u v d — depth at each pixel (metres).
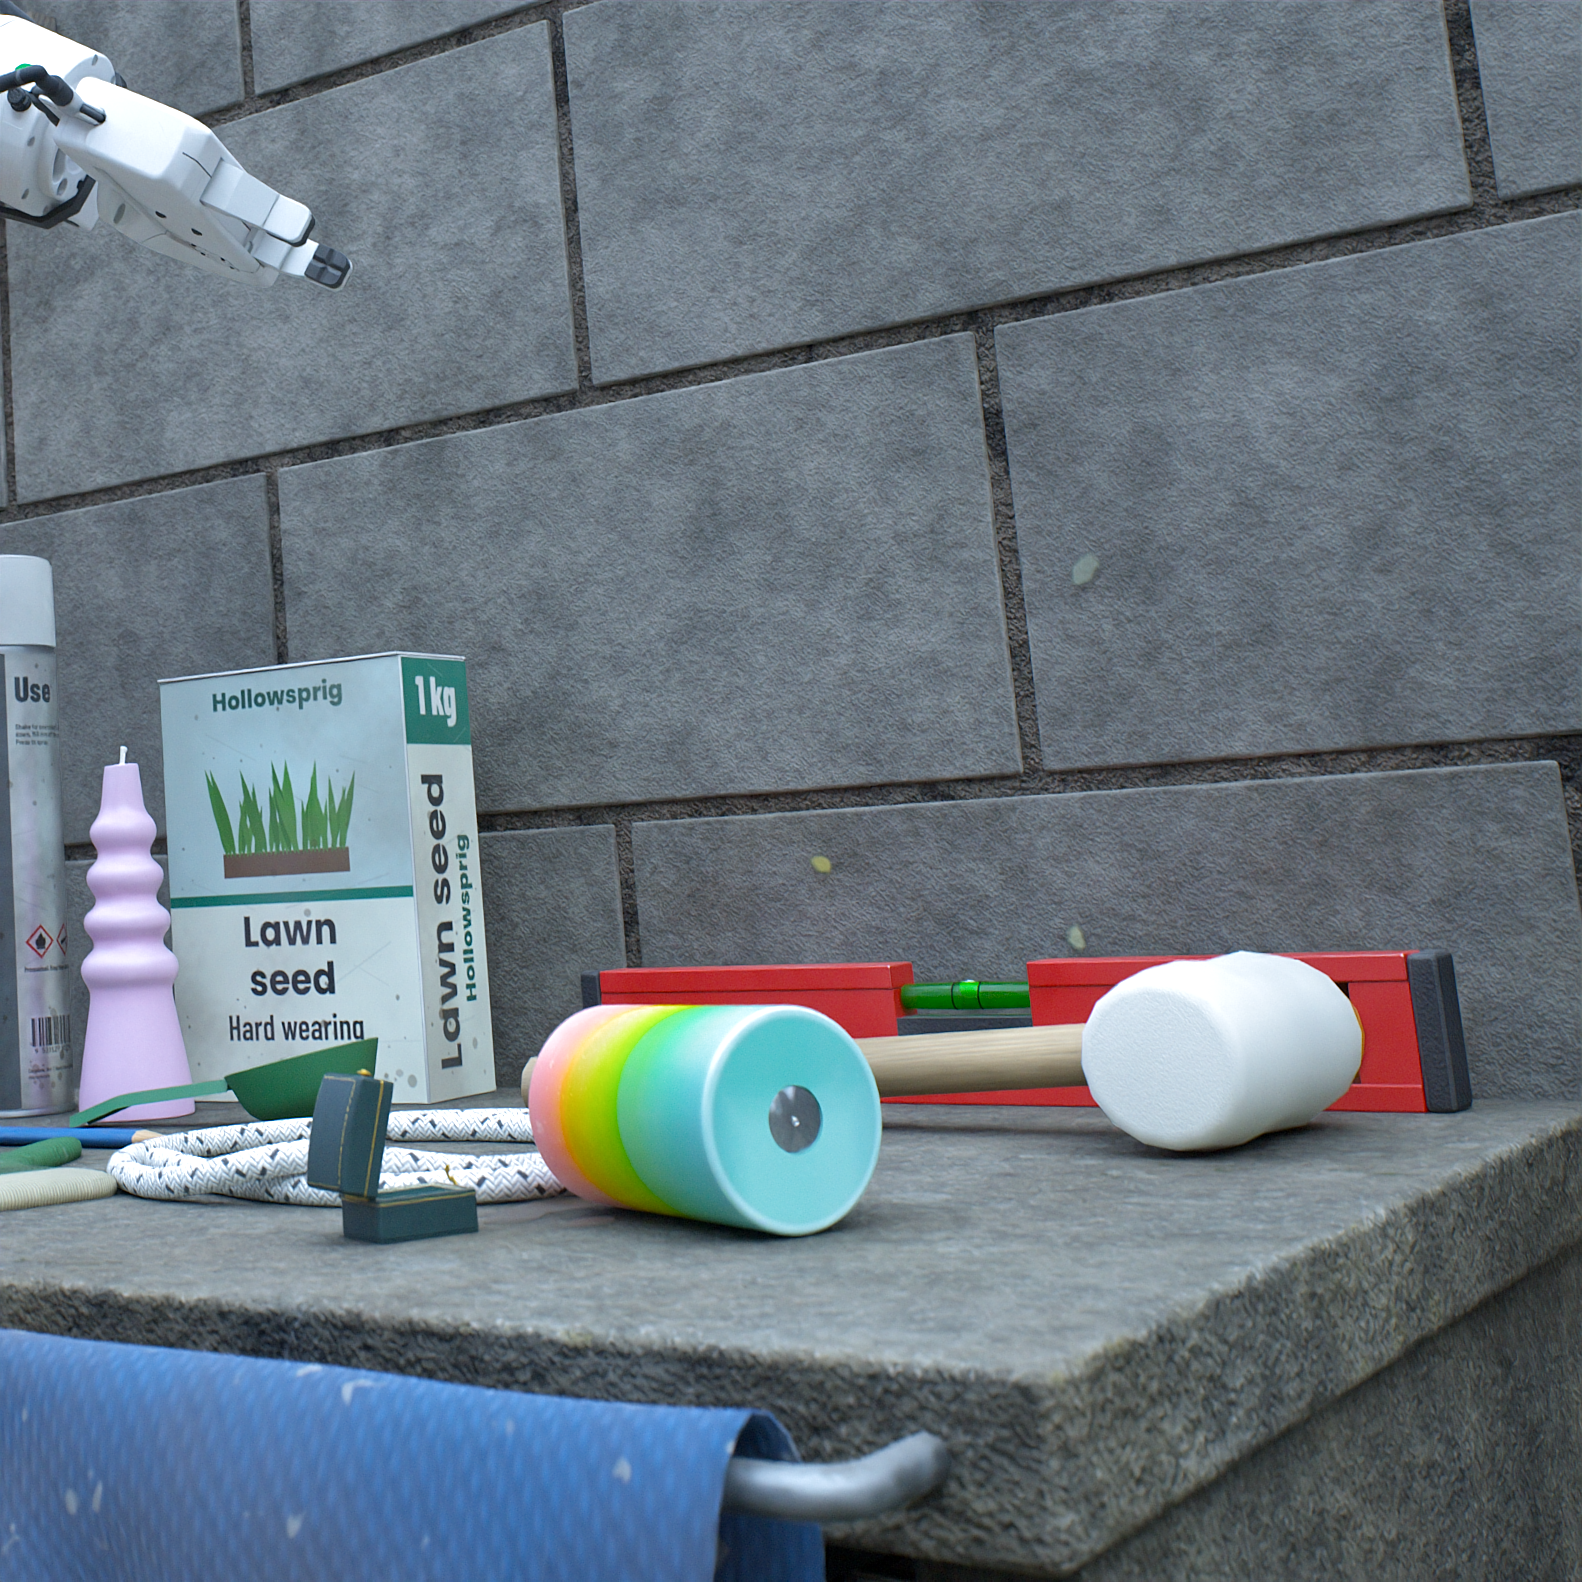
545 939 1.271
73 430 1.542
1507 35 1.004
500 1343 0.614
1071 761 1.095
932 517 1.151
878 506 1.170
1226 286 1.071
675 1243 0.721
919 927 1.135
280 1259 0.733
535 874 1.279
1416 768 1.002
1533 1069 0.960
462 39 1.370
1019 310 1.136
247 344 1.451
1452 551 0.999
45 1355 0.652
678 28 1.271
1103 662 1.090
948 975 1.124
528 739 1.290
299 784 1.257
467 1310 0.631
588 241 1.295
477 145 1.352
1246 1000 0.846
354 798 1.236
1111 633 1.089
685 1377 0.579
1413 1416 0.735
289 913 1.252
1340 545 1.028
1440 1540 0.736
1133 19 1.109
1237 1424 0.601
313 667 1.260
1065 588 1.105
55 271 1.568
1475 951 0.978
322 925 1.239
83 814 1.502
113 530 1.509
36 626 1.300
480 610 1.319
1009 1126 0.965
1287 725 1.035
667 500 1.248
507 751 1.298
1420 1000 0.935
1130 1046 0.851
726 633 1.218
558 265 1.308
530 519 1.303
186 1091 1.145
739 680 1.210
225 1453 0.597
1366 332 1.030
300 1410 0.591
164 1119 1.193
